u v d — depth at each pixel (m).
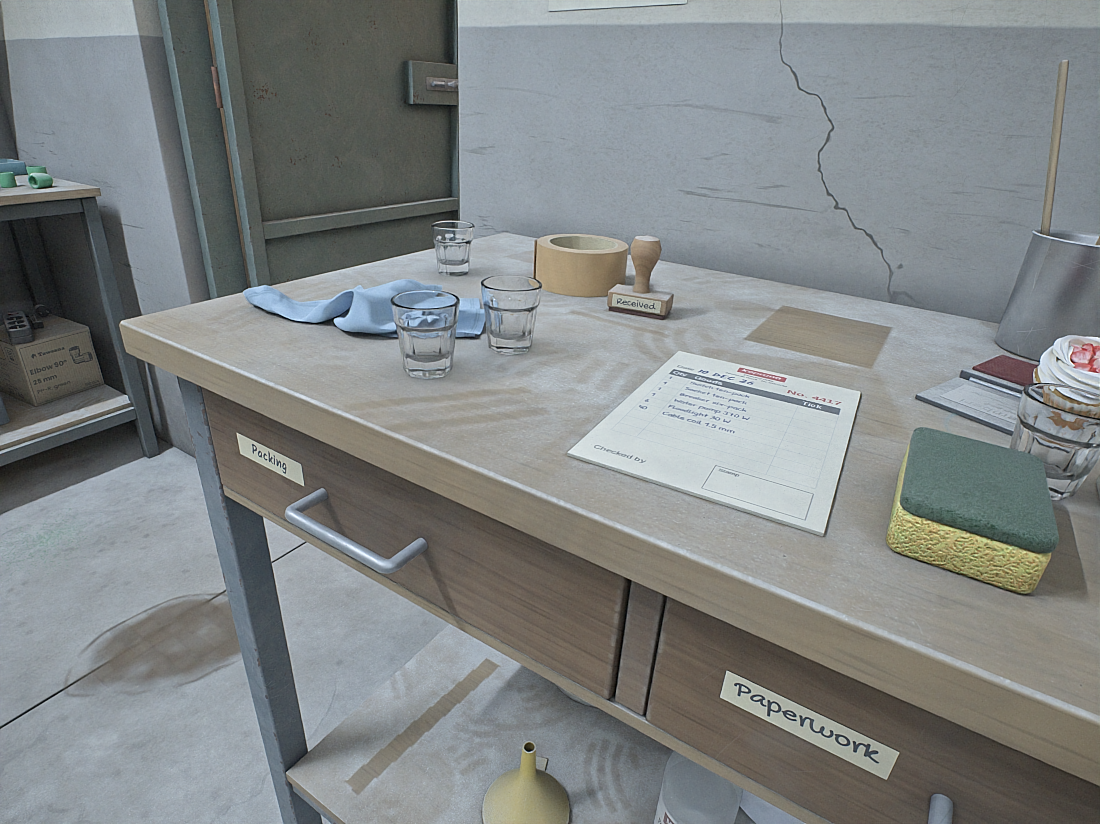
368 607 1.434
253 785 1.052
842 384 0.506
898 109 0.684
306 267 1.856
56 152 1.769
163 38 1.417
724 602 0.303
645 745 0.885
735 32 0.744
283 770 0.826
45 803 1.002
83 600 1.404
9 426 1.704
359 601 1.449
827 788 0.346
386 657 1.309
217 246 1.630
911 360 0.565
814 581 0.292
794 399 0.469
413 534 0.474
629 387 0.480
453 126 2.146
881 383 0.512
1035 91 0.617
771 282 0.794
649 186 0.868
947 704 0.259
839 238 0.762
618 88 0.844
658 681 0.388
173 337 0.529
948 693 0.257
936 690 0.259
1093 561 0.314
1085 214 0.629
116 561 1.524
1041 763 0.276
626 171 0.878
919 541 0.303
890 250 0.736
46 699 1.177
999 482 0.317
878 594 0.286
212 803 1.021
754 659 0.342
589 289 0.689
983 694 0.249
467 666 0.995
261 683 0.755
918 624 0.270
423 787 0.816
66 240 1.928
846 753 0.330
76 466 1.886
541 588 0.417
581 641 0.414
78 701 1.174
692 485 0.357
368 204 1.973
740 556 0.306
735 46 0.750
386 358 0.509
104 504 1.725
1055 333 0.563
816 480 0.368
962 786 0.300
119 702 1.178
